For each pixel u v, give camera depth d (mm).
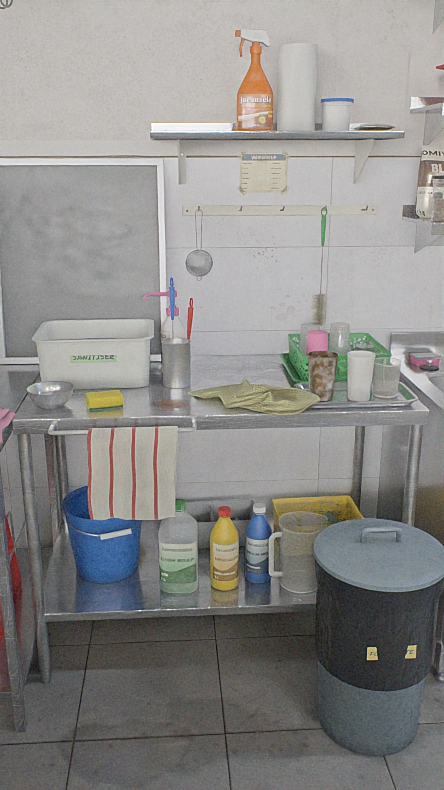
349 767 1805
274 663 2179
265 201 2286
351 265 2368
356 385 1913
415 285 2403
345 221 2322
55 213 2232
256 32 2003
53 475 2476
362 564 1704
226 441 2535
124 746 1872
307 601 2074
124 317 2309
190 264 2333
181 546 2057
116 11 2090
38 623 2017
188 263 2331
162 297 2290
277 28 2132
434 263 2384
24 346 2307
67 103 2159
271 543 2075
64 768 1803
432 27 2158
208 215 2279
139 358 2028
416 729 1900
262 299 2384
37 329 2299
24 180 2206
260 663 2179
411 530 1864
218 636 2303
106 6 2084
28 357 2302
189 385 2081
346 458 2586
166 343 2085
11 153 2191
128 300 2299
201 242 2270
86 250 2260
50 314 2292
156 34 2116
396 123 2237
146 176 2227
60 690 2069
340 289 2391
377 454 2589
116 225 2251
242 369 2245
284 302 2393
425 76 2200
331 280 2379
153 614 2040
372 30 2150
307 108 2047
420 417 1881
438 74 2201
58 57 2118
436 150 2197
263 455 2561
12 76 2126
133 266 2279
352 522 1908
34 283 2270
